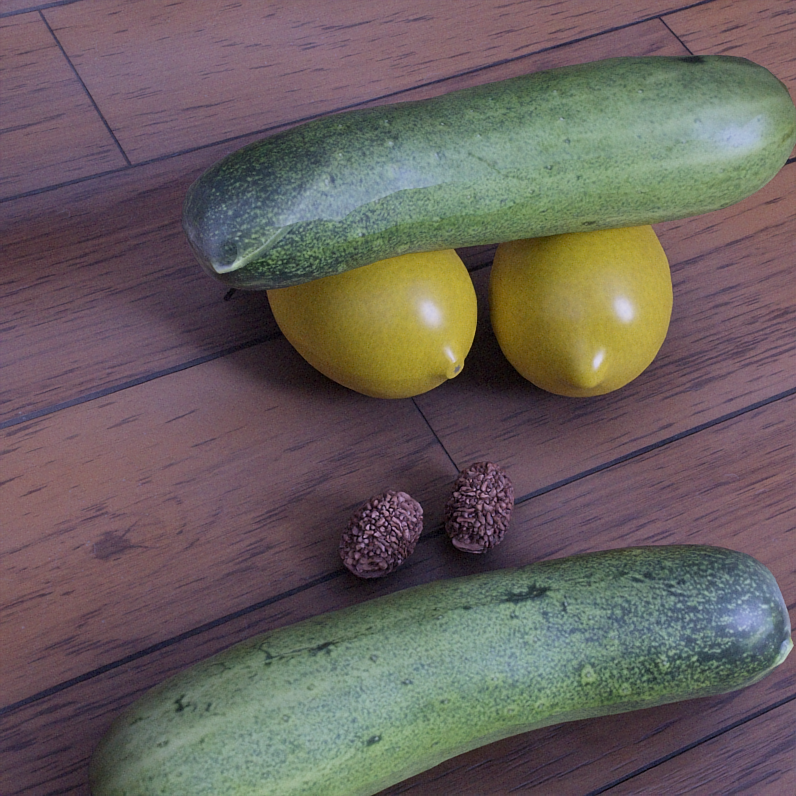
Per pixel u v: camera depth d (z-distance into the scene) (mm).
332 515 418
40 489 414
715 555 360
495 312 431
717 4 574
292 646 346
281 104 518
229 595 400
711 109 396
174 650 388
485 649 344
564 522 425
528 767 379
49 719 374
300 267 380
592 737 386
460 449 437
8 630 388
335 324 410
